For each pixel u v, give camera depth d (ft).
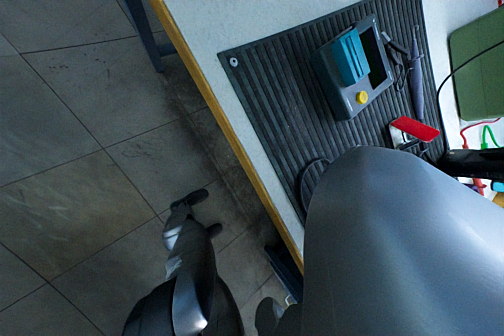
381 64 0.686
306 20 0.632
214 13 0.496
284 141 0.600
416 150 0.955
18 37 2.188
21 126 2.198
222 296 1.641
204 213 3.078
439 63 1.022
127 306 2.674
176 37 0.476
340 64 0.581
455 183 0.175
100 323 2.561
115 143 2.535
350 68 0.565
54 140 2.300
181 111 2.874
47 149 2.280
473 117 1.090
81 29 2.387
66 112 2.335
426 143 0.993
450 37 1.027
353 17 0.719
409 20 0.871
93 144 2.441
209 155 3.083
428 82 0.974
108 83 2.492
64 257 2.378
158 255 2.803
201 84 0.517
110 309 2.596
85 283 2.472
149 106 2.689
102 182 2.489
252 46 0.538
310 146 0.648
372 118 0.795
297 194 0.628
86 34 2.405
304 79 0.626
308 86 0.635
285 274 2.825
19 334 2.278
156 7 0.484
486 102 1.029
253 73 0.542
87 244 2.458
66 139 2.340
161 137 2.761
